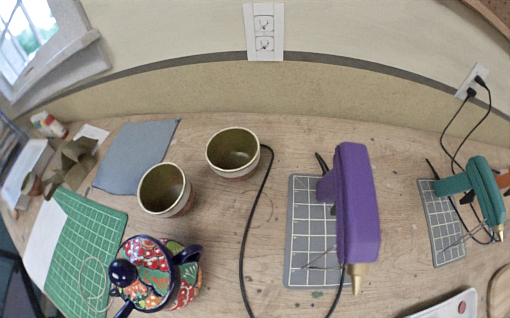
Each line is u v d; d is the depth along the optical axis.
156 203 0.255
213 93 0.388
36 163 0.313
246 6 0.213
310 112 0.406
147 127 0.403
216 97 0.398
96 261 0.208
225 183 0.306
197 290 0.181
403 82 0.278
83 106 0.438
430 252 0.189
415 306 0.143
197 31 0.258
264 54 0.289
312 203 0.273
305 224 0.254
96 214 0.266
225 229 0.258
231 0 0.209
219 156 0.304
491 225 0.098
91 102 0.422
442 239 0.194
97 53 0.259
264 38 0.260
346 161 0.160
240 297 0.196
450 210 0.221
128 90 0.384
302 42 0.263
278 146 0.346
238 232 0.255
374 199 0.133
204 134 0.378
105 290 0.179
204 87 0.374
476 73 0.172
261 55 0.291
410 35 0.192
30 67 0.276
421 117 0.340
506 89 0.143
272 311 0.182
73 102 0.418
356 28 0.218
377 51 0.242
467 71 0.186
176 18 0.233
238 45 0.282
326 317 0.166
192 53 0.298
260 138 0.361
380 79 0.290
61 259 0.193
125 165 0.336
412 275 0.176
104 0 0.170
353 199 0.136
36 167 0.313
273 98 0.385
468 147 0.307
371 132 0.356
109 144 0.388
